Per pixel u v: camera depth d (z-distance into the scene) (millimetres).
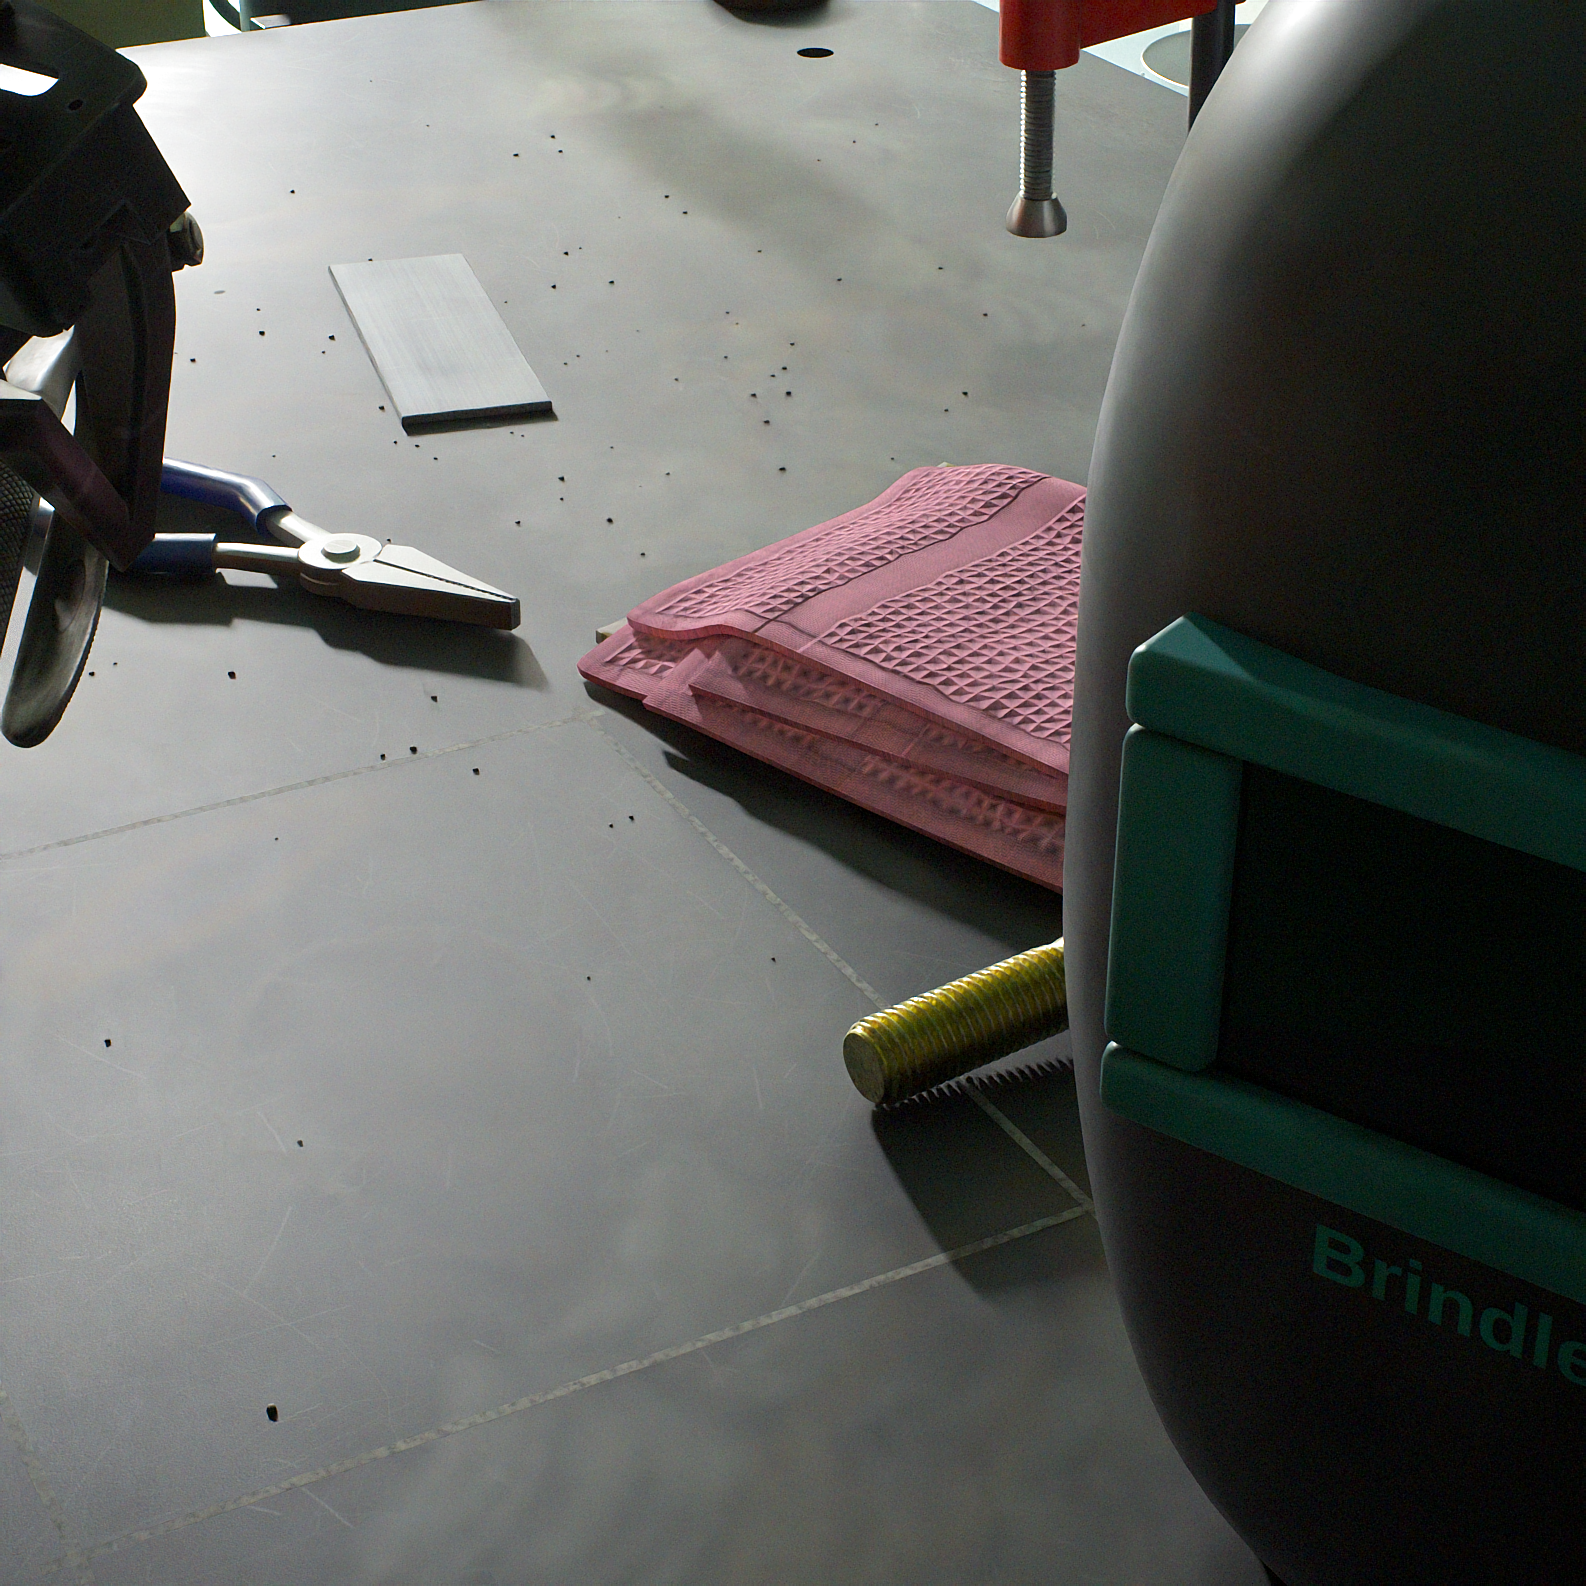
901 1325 589
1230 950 441
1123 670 434
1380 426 389
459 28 1395
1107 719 443
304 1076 661
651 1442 559
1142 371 427
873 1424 564
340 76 1326
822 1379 575
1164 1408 500
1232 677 398
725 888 731
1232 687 397
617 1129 645
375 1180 628
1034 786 735
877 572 822
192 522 915
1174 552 417
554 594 873
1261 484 403
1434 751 382
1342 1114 421
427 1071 663
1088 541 446
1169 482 417
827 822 759
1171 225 428
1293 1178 424
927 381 1018
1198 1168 452
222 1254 607
